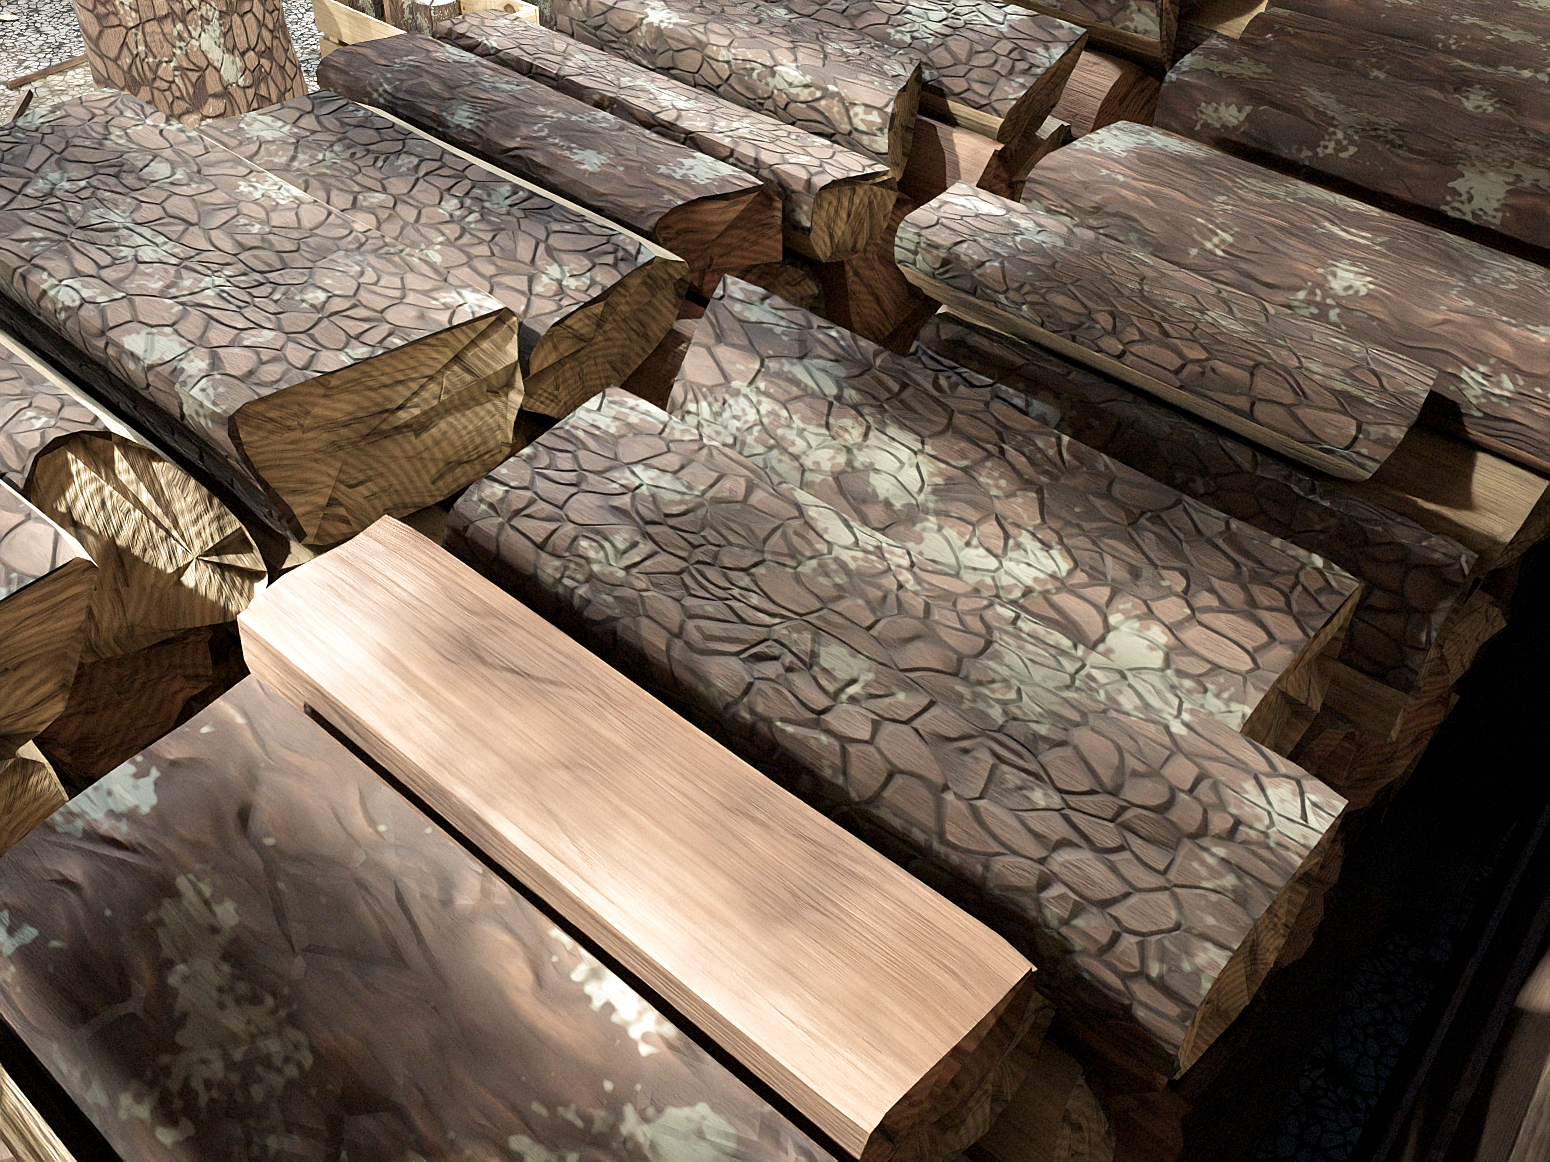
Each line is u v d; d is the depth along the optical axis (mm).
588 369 610
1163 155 682
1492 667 1191
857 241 715
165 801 351
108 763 537
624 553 442
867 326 776
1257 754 392
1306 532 546
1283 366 549
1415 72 810
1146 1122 595
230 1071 304
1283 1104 1069
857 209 703
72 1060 315
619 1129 291
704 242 662
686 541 447
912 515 477
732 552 445
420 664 391
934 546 469
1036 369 613
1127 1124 597
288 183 649
